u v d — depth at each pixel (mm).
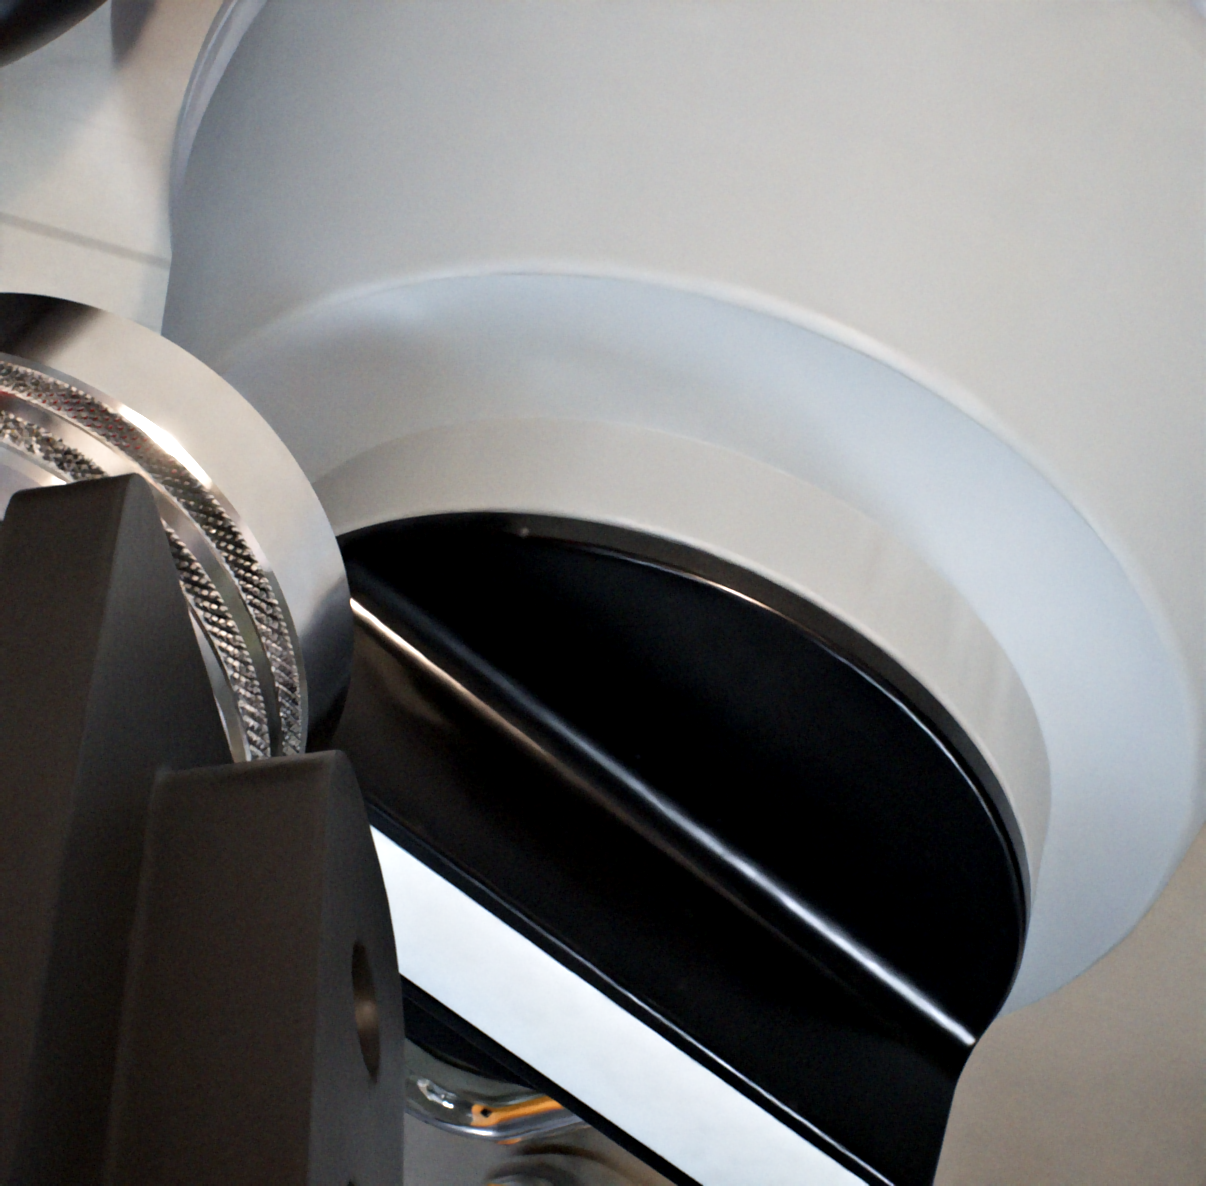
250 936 87
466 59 179
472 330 171
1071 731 180
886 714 164
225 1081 82
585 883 172
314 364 178
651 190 168
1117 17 180
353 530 170
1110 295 173
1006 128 173
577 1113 183
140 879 90
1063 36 178
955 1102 303
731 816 176
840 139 169
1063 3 179
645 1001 171
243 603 125
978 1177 314
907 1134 181
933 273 167
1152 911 268
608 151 170
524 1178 325
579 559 162
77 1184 76
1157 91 180
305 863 90
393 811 164
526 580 165
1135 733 180
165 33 221
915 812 170
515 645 170
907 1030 185
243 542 127
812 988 181
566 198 169
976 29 175
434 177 174
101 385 126
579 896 171
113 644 91
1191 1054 284
